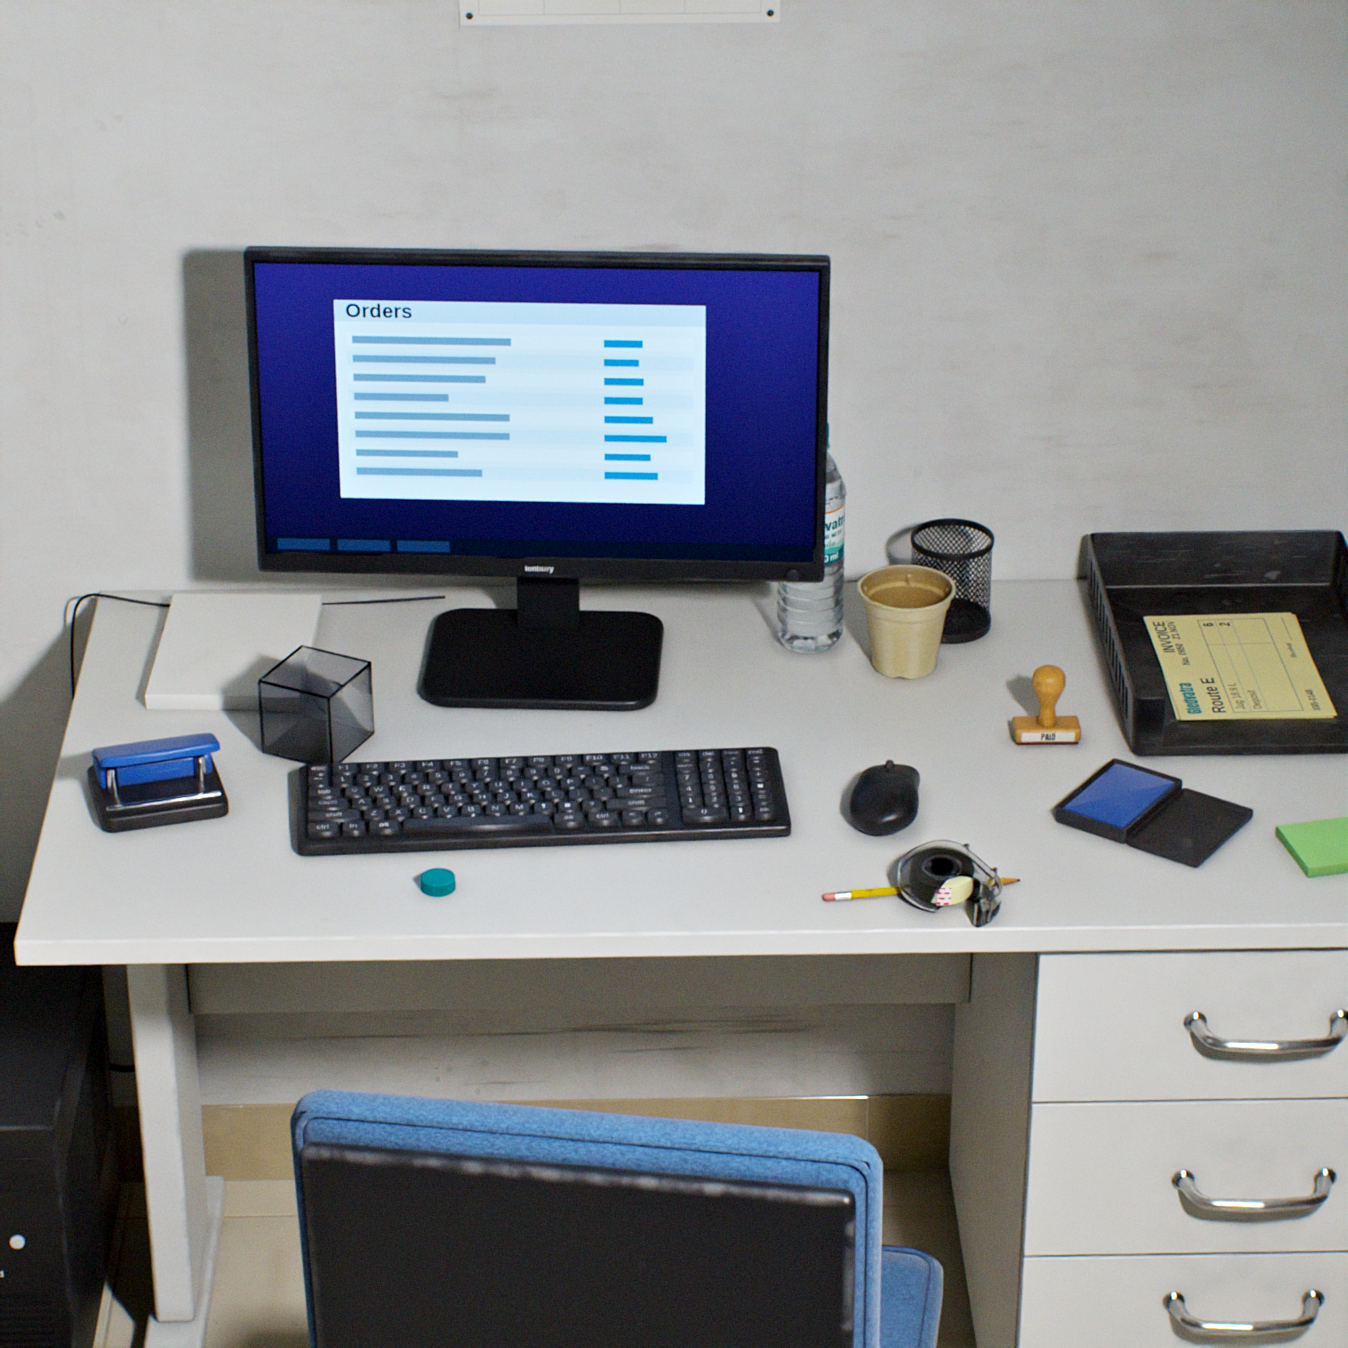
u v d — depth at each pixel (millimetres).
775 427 3453
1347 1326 3416
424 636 3659
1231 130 3550
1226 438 3702
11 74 3499
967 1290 3922
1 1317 3672
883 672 3582
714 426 3455
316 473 3494
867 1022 4019
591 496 3490
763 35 3496
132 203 3561
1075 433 3696
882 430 3690
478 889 3241
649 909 3211
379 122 3528
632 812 3317
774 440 3458
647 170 3556
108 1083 3961
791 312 3406
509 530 3508
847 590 3744
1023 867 3270
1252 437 3702
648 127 3536
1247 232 3599
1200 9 3493
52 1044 3691
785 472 3470
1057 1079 3281
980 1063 3718
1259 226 3596
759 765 3383
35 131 3525
